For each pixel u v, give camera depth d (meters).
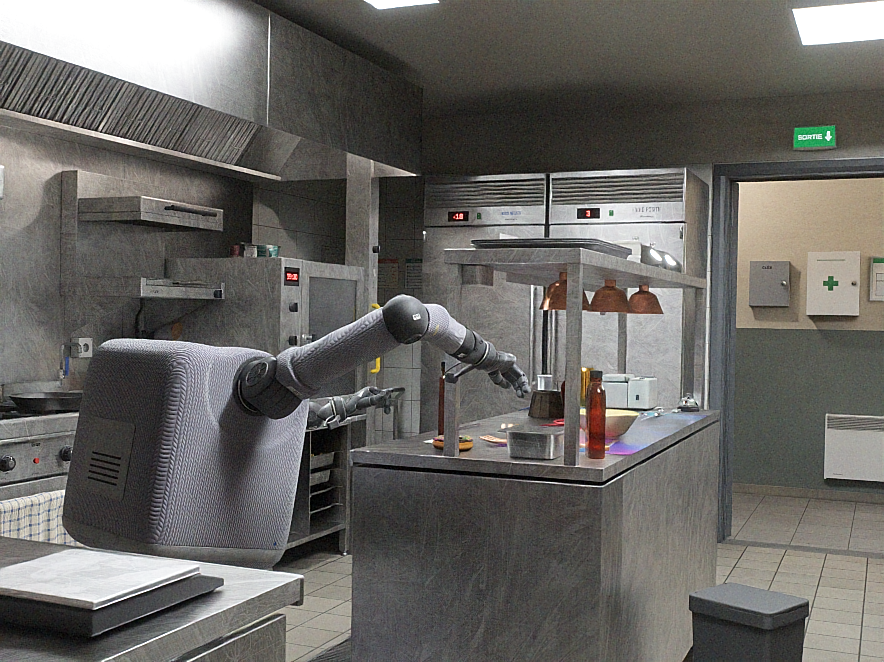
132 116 4.455
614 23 4.409
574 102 6.024
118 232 4.597
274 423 2.192
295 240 6.131
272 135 5.356
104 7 3.160
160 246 4.864
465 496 2.511
